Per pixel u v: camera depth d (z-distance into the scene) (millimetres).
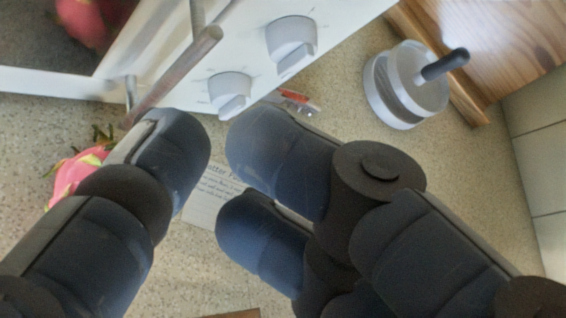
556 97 838
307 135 84
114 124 470
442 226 70
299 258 94
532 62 803
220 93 421
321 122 634
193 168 97
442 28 818
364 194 74
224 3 325
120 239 75
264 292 509
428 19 817
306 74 645
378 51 753
